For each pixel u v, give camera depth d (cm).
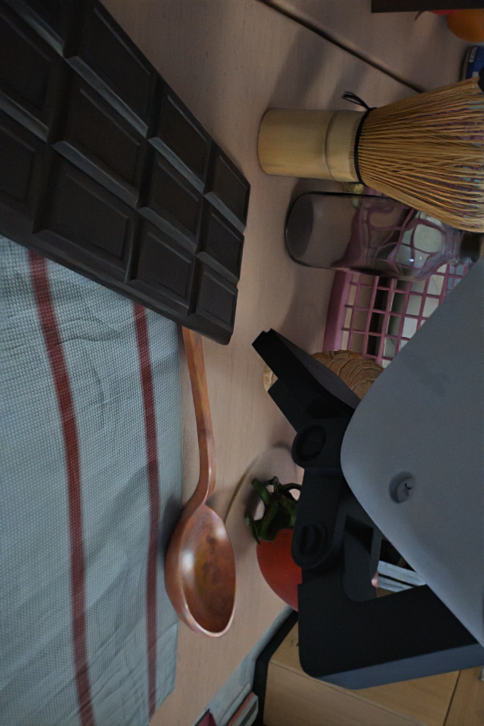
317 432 15.3
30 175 15.3
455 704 239.6
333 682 13.1
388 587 284.2
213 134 26.0
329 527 14.3
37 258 18.8
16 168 14.9
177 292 22.4
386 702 238.2
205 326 25.0
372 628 12.5
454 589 9.6
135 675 28.3
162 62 22.4
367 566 14.5
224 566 30.6
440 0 36.6
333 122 27.8
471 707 238.8
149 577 27.8
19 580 20.8
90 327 21.5
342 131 27.5
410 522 10.6
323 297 40.5
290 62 30.7
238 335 31.3
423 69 50.5
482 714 236.0
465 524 9.8
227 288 26.3
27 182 15.2
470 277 12.1
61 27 16.0
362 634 12.6
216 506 32.7
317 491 15.1
